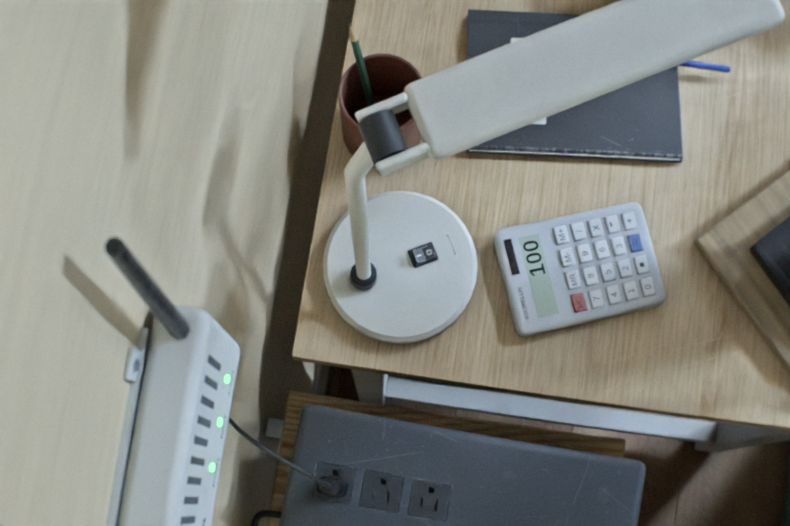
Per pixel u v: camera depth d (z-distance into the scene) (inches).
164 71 19.10
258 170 31.57
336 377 66.60
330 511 33.96
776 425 37.42
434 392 61.42
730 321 38.23
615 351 37.90
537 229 38.10
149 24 17.57
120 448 19.77
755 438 54.19
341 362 37.61
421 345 37.81
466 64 23.66
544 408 61.34
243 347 33.82
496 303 38.20
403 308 37.21
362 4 40.69
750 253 38.29
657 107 39.47
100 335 17.60
